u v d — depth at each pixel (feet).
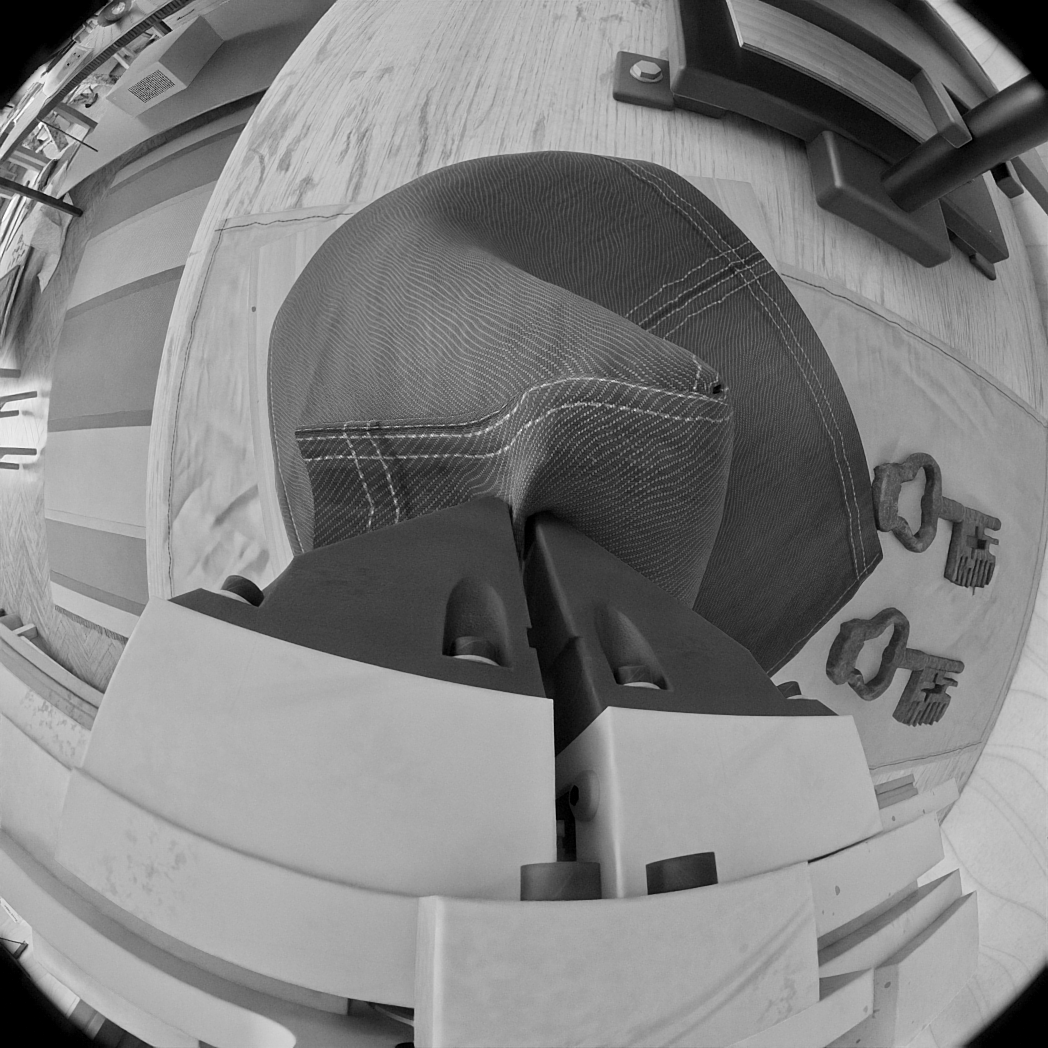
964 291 0.559
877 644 0.659
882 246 0.560
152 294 3.163
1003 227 0.506
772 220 0.566
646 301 0.561
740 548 0.605
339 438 0.333
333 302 0.467
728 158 0.550
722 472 0.323
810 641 0.658
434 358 0.389
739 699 0.178
